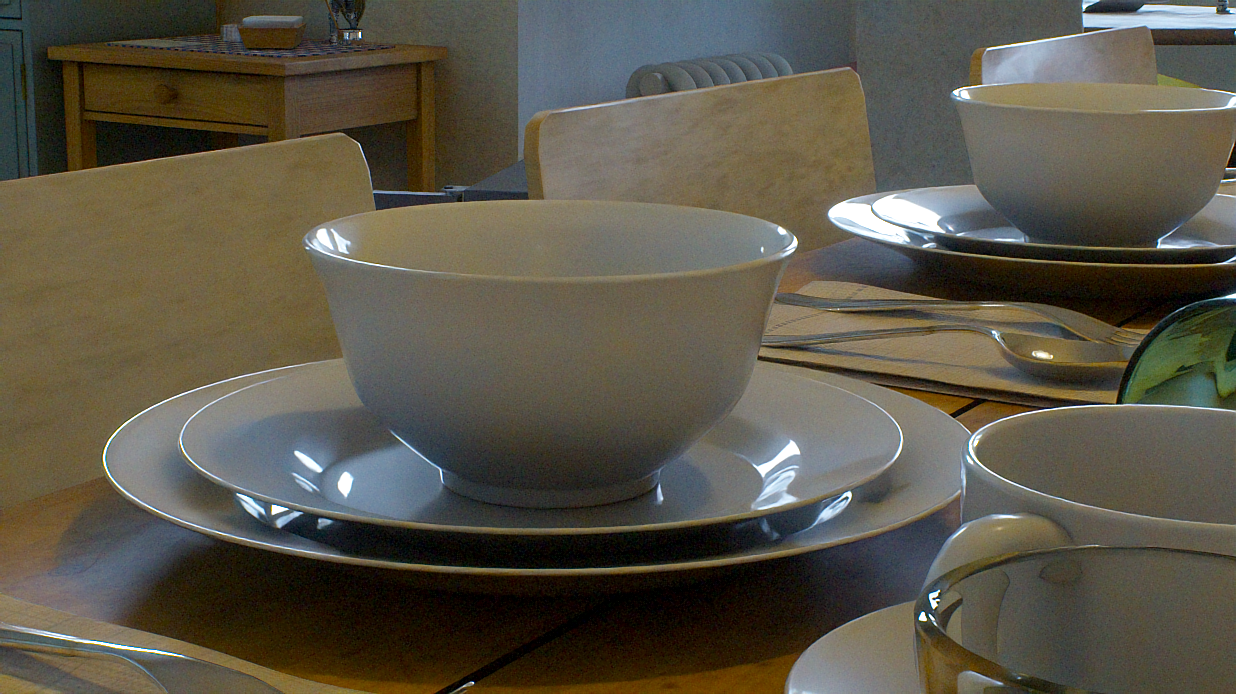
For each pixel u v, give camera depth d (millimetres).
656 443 593
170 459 629
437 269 674
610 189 1076
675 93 1141
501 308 561
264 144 897
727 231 662
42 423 796
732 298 582
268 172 898
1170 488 473
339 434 669
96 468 817
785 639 545
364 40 3616
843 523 577
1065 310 893
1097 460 471
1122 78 1658
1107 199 994
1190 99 1079
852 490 624
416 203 2383
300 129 3442
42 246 801
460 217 681
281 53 3490
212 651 509
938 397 801
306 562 602
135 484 591
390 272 567
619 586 556
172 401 678
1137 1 3632
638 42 4003
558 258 686
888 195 1141
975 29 2990
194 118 3508
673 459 616
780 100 1226
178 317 856
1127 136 979
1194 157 994
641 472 608
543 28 3739
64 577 588
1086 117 977
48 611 533
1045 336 884
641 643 541
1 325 782
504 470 595
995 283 996
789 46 4499
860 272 1055
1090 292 979
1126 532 390
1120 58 1657
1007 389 794
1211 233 1077
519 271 685
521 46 3690
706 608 568
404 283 566
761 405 687
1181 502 473
